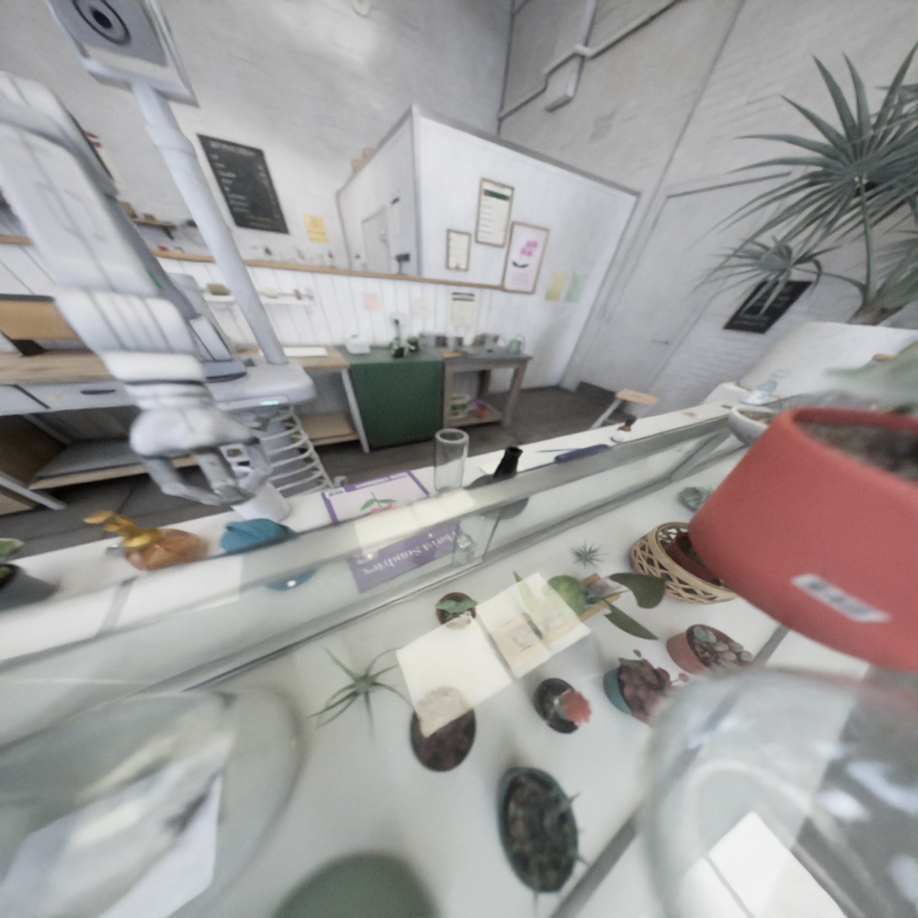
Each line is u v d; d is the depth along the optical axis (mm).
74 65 2117
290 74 2541
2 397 1035
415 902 81
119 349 239
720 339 2329
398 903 77
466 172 1824
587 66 2468
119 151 2449
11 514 1361
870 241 1256
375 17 2521
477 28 2812
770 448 170
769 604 179
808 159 1221
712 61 1863
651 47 2094
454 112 3165
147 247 392
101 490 1548
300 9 2343
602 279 2967
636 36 2144
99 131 2345
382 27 2573
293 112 2696
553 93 2688
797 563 154
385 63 2723
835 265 1739
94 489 1550
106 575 399
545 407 3243
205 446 265
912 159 1169
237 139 2668
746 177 1910
